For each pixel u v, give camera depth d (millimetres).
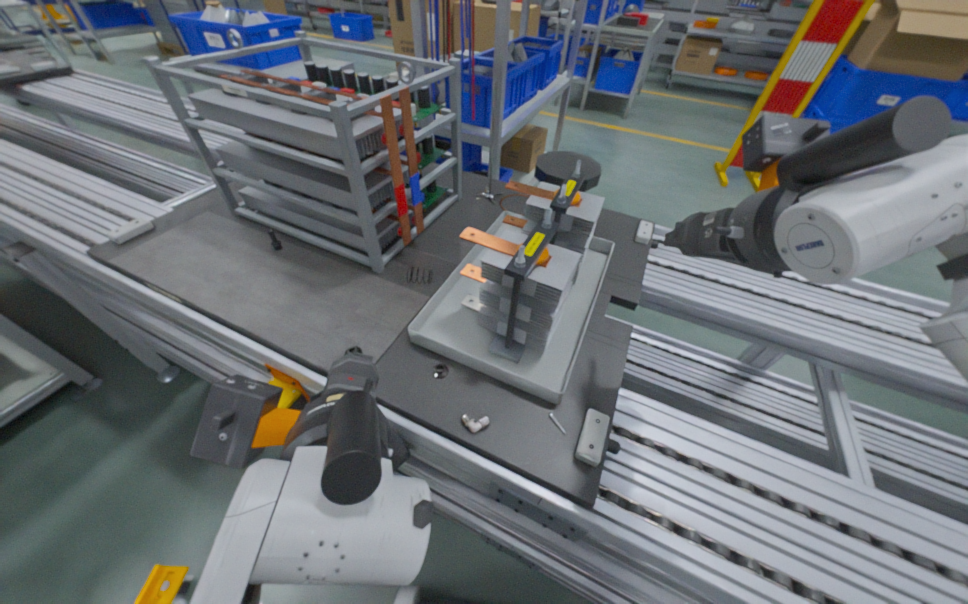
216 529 1050
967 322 208
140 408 1298
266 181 875
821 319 796
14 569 964
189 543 1023
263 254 804
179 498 1102
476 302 690
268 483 204
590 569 643
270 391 308
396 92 634
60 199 987
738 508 514
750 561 466
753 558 473
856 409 1108
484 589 982
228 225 876
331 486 197
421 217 826
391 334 660
